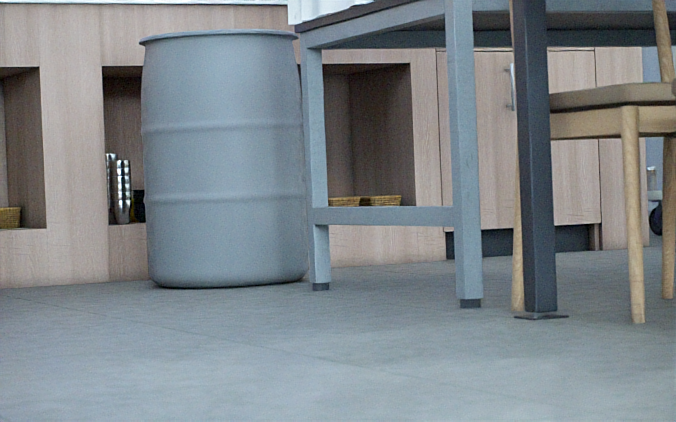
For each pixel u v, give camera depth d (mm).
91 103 5298
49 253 5241
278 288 4621
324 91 6191
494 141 5888
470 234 3635
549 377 2331
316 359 2701
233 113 4709
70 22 5271
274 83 4774
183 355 2857
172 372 2597
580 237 6100
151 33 5379
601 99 3168
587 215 6042
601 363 2476
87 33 5294
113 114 5864
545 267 3290
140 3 5351
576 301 3699
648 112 3137
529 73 3278
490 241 5948
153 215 4821
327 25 4298
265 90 4750
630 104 3143
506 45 4670
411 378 2387
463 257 3630
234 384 2404
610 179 6083
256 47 4752
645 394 2112
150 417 2090
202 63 4715
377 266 5601
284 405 2151
